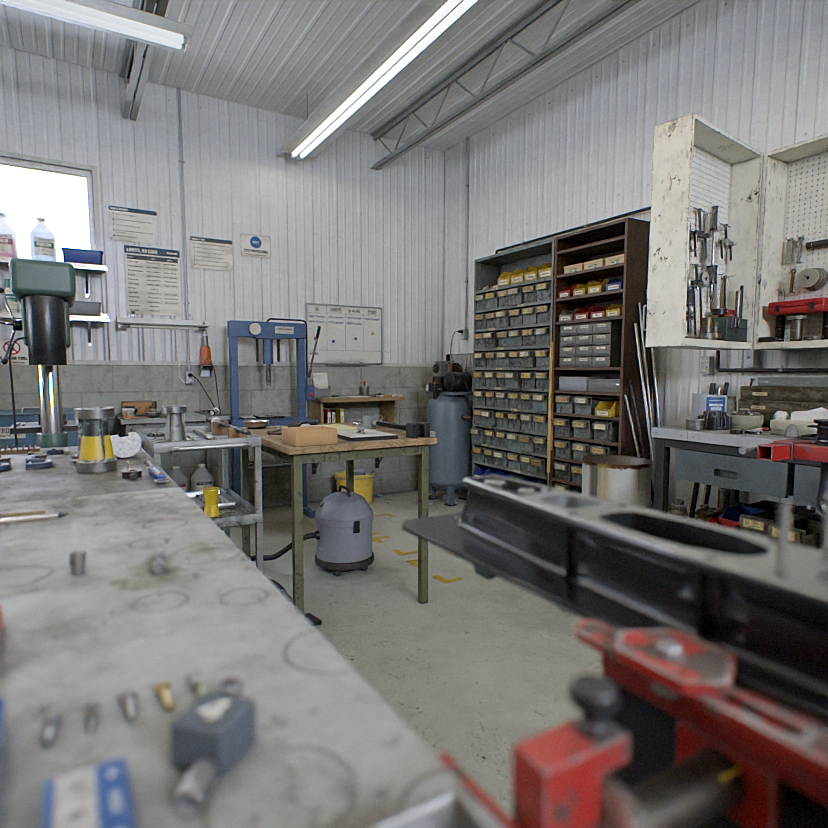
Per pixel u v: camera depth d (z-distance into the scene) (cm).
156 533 102.5
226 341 476.9
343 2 341.3
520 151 475.7
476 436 489.1
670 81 358.5
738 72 323.5
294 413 509.8
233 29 368.9
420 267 564.8
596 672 231.0
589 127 413.3
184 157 451.8
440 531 86.2
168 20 297.6
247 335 451.7
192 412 457.2
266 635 63.2
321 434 261.1
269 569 348.4
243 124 472.3
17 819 37.9
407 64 337.6
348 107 393.5
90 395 430.0
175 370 458.2
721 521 281.2
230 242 472.3
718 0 331.3
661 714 58.3
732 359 331.5
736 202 299.9
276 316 496.4
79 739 45.8
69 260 399.3
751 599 48.2
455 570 346.8
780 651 47.0
